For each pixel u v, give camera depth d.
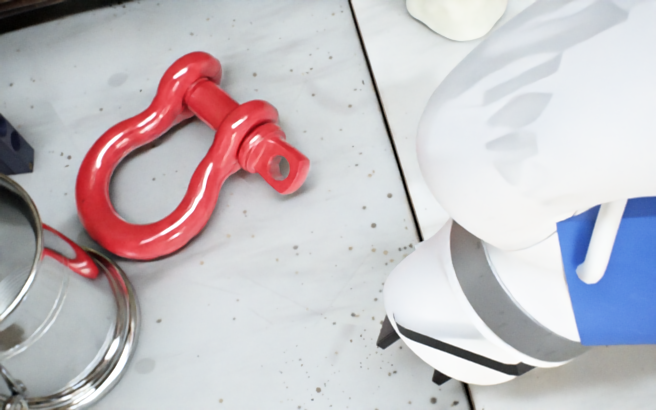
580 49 0.273
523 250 0.340
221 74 0.590
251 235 0.569
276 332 0.543
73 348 0.499
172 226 0.551
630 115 0.255
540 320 0.368
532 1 0.598
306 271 0.555
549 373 0.506
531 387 0.505
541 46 0.294
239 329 0.546
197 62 0.570
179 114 0.584
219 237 0.571
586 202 0.291
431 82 0.586
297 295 0.550
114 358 0.537
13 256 0.560
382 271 0.548
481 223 0.332
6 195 0.470
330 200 0.570
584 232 0.323
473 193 0.319
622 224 0.318
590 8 0.277
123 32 0.640
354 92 0.597
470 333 0.405
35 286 0.458
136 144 0.582
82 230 0.586
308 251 0.559
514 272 0.365
